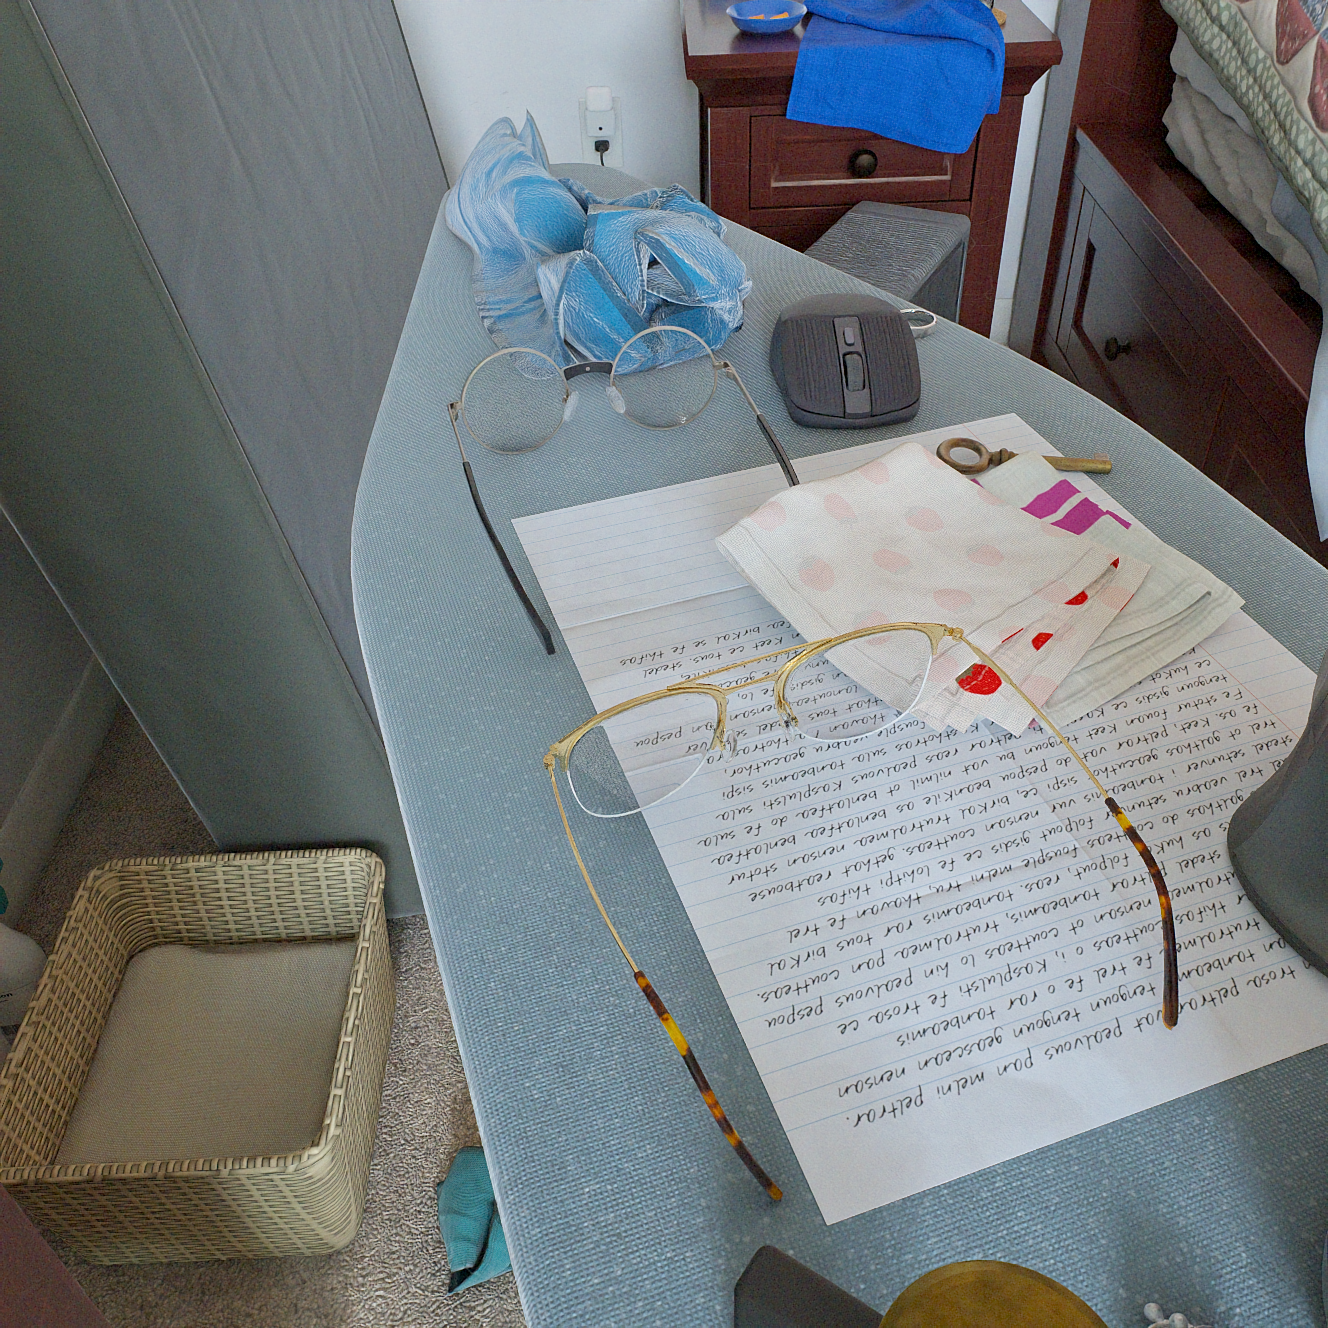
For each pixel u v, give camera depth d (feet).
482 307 2.267
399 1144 3.752
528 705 1.448
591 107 6.651
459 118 6.770
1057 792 1.314
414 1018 4.087
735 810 1.309
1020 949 1.163
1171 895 1.205
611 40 6.529
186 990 3.803
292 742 3.620
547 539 1.704
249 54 3.510
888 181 5.279
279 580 3.251
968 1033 1.097
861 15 5.065
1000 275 7.391
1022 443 1.854
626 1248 0.964
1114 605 1.493
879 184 5.285
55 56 2.461
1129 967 1.144
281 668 3.437
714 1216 0.981
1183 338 5.119
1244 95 4.831
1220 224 5.406
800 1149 1.020
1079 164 6.293
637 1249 0.964
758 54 4.850
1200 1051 1.076
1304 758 1.164
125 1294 3.440
